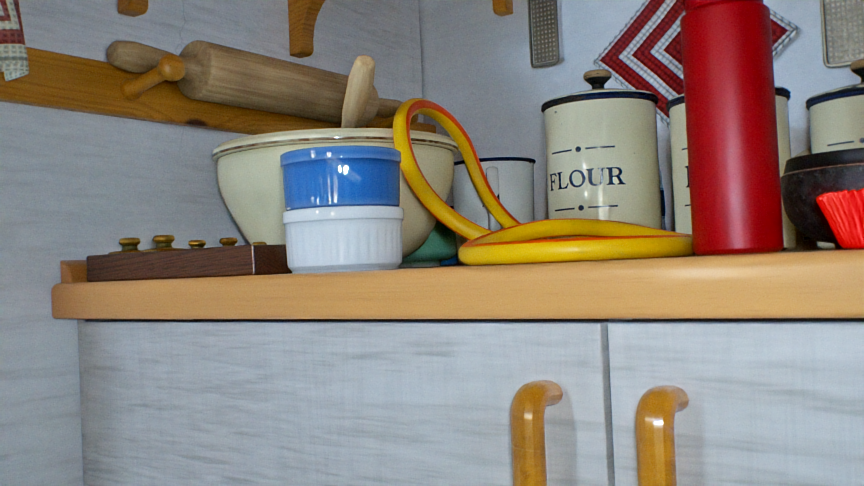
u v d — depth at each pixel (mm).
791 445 440
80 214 807
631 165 864
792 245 804
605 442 498
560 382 513
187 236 912
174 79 798
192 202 920
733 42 520
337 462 611
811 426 435
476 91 1244
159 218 883
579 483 507
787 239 798
